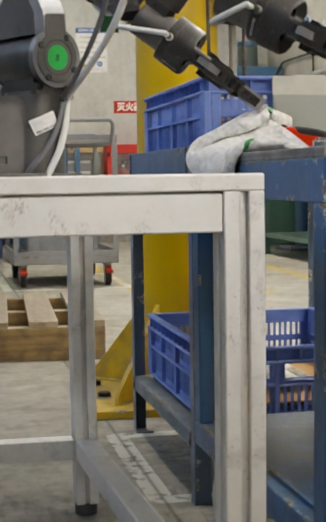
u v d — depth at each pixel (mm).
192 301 2043
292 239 8155
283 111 2079
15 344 3750
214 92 2055
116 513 1654
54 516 2010
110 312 5122
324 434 1259
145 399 2545
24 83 1195
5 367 3647
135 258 2683
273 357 2122
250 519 1099
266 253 8844
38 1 1174
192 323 2048
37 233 1033
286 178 1372
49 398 3120
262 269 1084
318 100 2090
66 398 3117
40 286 6419
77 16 10579
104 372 3277
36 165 1184
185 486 2202
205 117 2054
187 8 2965
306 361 2122
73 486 2034
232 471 1090
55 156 1192
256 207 1079
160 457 2439
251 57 10516
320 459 1274
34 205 1031
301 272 7085
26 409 2971
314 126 2093
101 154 10709
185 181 1061
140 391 2606
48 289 6237
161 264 3019
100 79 10660
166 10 1682
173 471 2319
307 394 2140
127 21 1710
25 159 1191
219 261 1099
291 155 1350
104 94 10677
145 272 3059
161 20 1680
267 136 1688
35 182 1028
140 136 3047
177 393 2383
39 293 4690
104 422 2802
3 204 1024
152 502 2094
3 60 1206
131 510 1562
